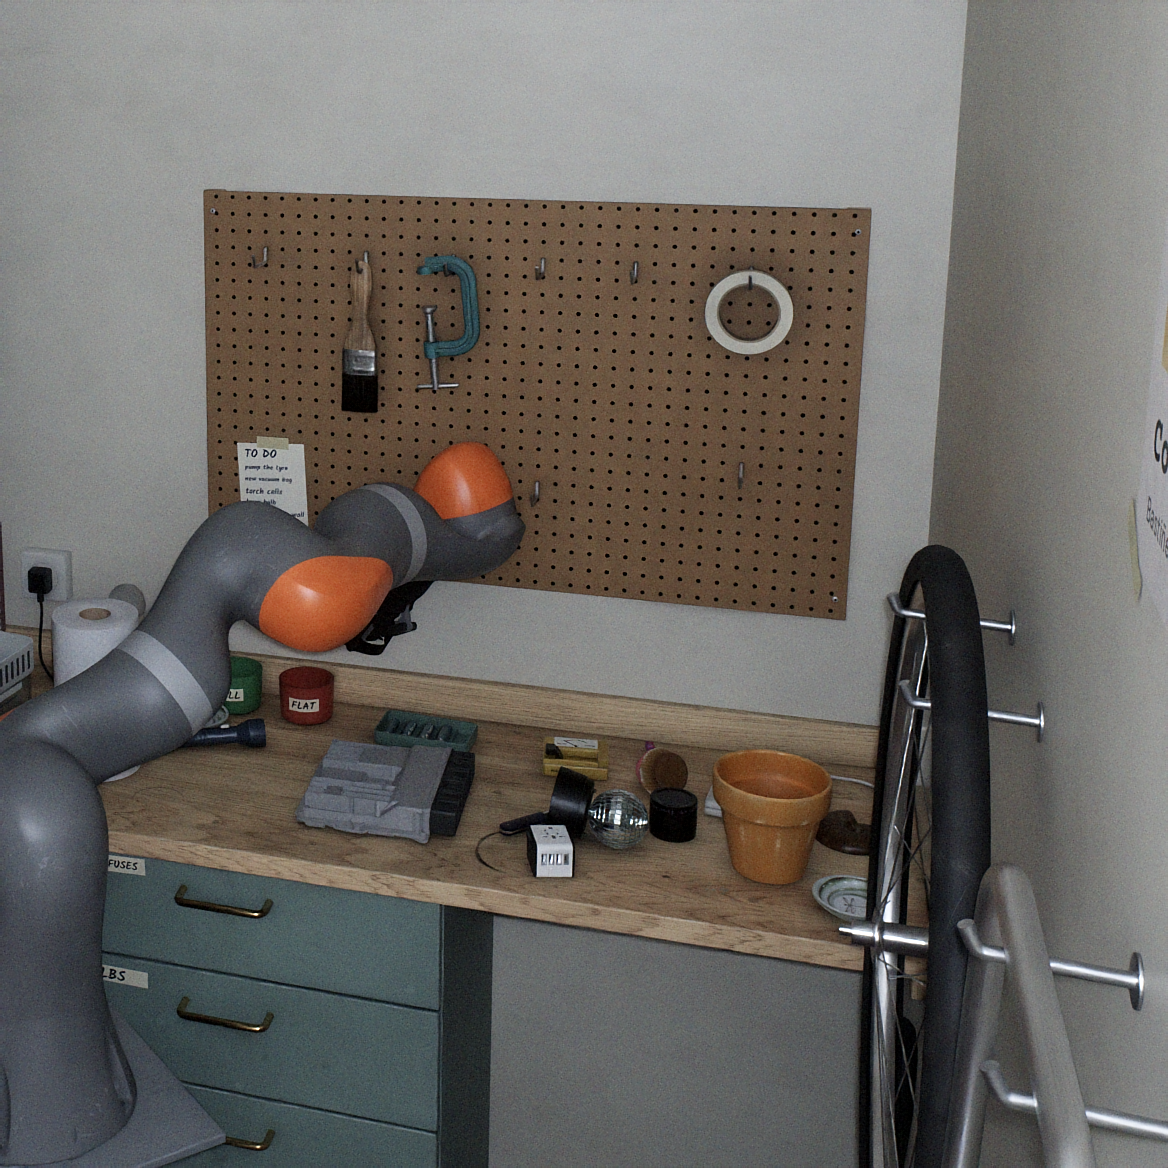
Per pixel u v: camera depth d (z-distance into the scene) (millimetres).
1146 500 1071
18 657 2718
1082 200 1359
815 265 2434
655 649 2642
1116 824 1111
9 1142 1994
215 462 2789
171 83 2709
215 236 2712
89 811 1966
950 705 1370
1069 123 1440
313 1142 2462
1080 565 1285
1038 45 1644
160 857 2414
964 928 1048
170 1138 2033
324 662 2815
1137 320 1129
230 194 2690
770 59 2420
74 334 2850
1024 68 1732
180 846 2400
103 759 2079
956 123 2360
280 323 2706
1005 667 1643
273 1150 2486
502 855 2345
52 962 1973
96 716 2051
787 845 2232
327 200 2642
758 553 2539
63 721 2055
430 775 2479
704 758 2598
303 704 2722
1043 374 1508
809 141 2425
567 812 2340
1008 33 1874
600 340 2551
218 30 2668
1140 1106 1005
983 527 1863
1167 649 998
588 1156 2849
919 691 1812
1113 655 1149
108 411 2858
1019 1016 962
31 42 2771
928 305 2418
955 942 1280
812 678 2574
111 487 2884
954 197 2364
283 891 2396
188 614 2101
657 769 2462
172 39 2694
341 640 2131
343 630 2119
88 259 2815
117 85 2739
